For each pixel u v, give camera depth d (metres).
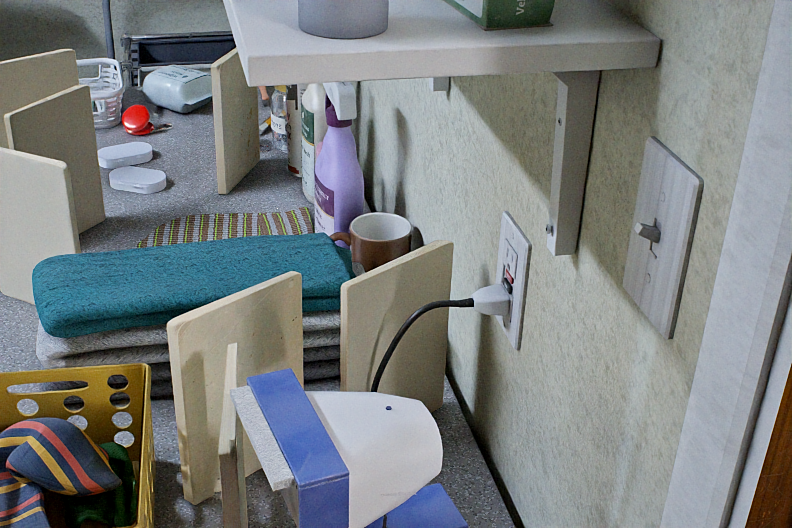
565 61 0.619
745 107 0.546
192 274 1.119
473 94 1.026
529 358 0.928
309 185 1.529
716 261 0.590
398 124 1.366
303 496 0.611
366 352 0.991
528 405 0.942
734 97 0.556
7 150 1.176
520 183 0.911
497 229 0.988
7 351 1.184
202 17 3.056
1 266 1.269
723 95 0.567
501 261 0.966
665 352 0.663
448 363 1.215
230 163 1.556
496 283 0.987
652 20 0.641
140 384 0.980
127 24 3.015
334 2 0.595
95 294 1.070
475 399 1.114
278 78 0.583
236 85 1.530
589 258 0.773
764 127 0.505
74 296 1.062
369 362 1.000
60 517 0.949
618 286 0.726
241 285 1.098
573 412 0.832
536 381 0.915
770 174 0.507
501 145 0.954
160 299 1.065
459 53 0.601
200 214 1.495
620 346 0.731
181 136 1.756
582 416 0.814
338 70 0.589
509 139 0.930
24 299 1.278
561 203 0.768
